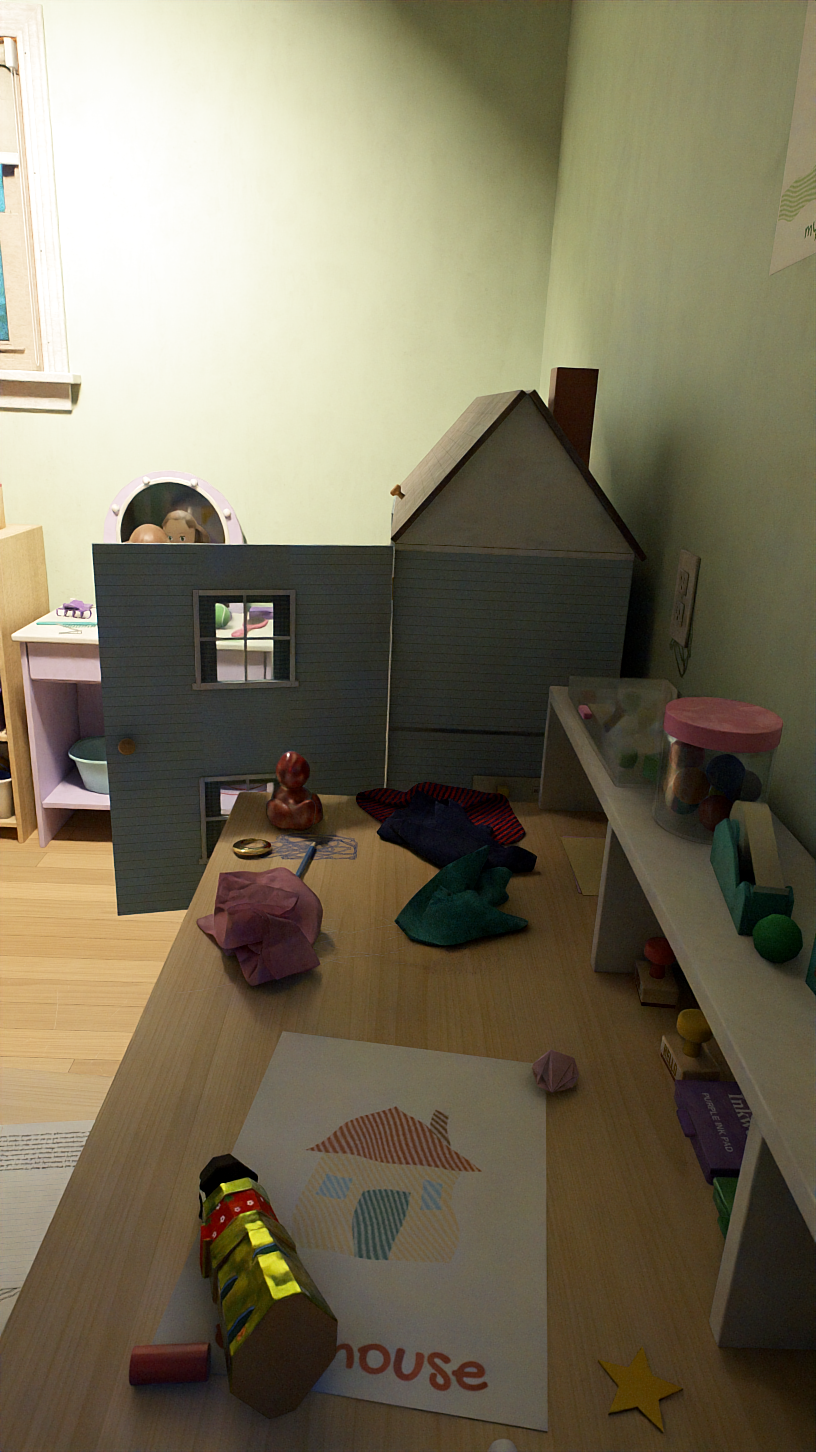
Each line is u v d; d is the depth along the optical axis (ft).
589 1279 1.798
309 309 8.032
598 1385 1.601
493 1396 1.573
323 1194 1.960
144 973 6.623
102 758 8.932
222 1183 1.783
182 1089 2.243
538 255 7.896
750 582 3.092
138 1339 1.644
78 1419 1.511
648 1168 2.070
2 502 8.211
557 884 3.306
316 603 4.040
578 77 6.862
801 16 2.861
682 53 4.150
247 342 8.119
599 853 3.541
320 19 7.333
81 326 8.074
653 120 4.616
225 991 2.623
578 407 4.289
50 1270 1.766
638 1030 2.536
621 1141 2.144
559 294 7.340
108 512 8.456
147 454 8.432
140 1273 1.768
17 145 7.570
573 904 3.175
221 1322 1.575
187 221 7.804
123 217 7.793
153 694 3.996
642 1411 1.557
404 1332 1.675
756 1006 1.765
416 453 8.434
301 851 3.463
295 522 8.637
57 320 8.011
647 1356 1.655
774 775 2.835
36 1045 5.843
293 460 8.452
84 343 8.119
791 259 2.855
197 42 7.382
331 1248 1.835
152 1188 1.959
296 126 7.576
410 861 3.425
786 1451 1.512
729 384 3.371
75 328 8.079
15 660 8.092
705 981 1.836
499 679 4.282
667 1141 2.150
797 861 2.361
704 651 3.527
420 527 4.050
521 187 7.725
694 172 3.899
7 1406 1.526
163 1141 2.084
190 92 7.495
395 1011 2.569
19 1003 6.237
